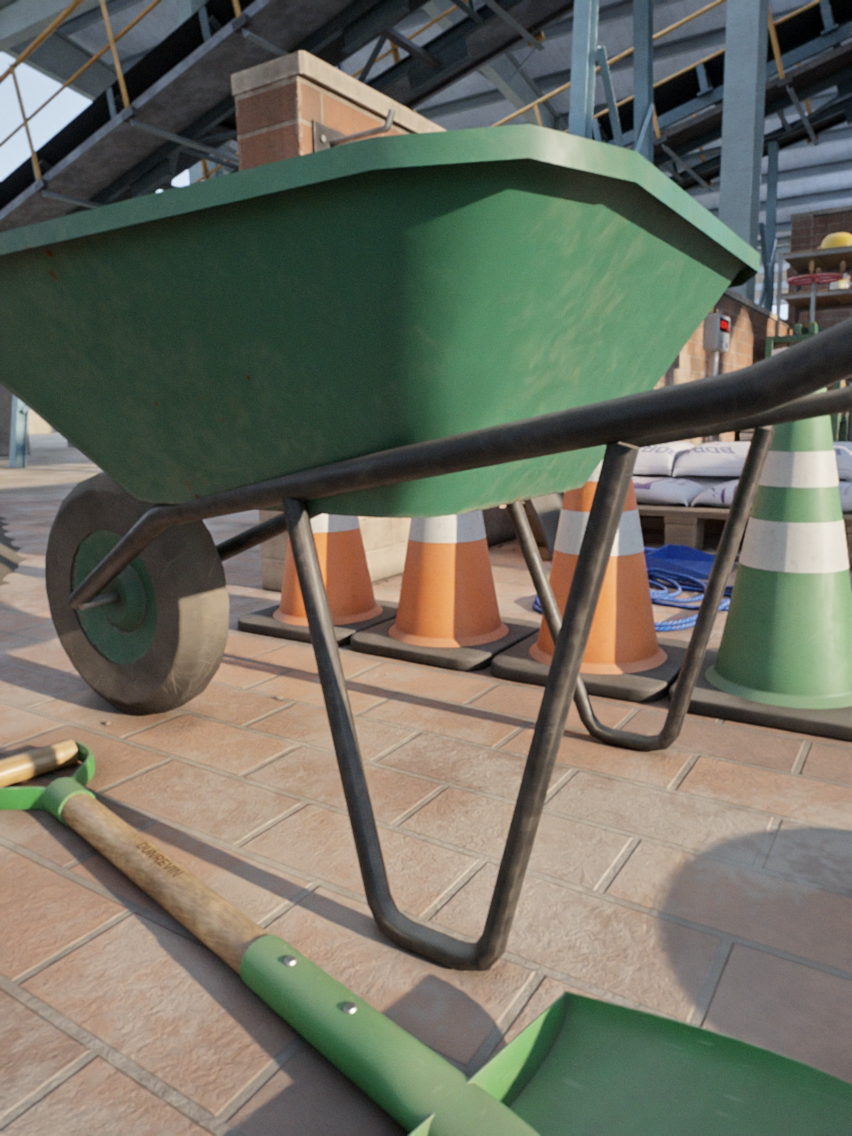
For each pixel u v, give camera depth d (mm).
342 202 511
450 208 493
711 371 4180
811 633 1114
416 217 500
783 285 23133
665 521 2410
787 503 1125
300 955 595
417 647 1433
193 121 6552
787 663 1122
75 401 790
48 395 808
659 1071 481
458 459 562
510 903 587
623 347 727
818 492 1115
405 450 597
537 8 6113
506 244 509
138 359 704
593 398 754
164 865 720
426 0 6094
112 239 632
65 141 7649
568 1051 525
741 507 909
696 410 445
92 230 614
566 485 866
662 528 2882
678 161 9153
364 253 525
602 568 512
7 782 956
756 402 424
